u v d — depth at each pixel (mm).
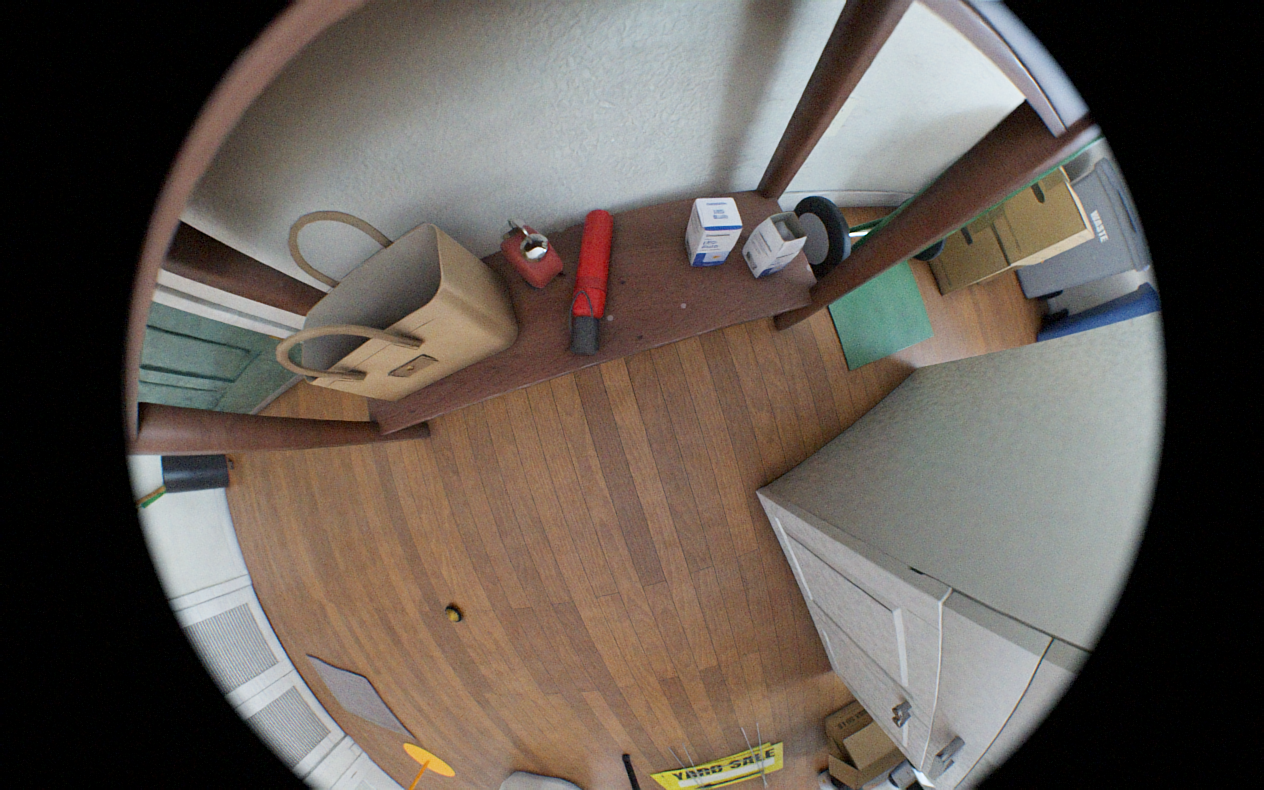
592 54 231
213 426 116
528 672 592
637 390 671
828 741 525
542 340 495
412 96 190
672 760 554
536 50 204
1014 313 739
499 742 542
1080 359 150
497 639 602
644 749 562
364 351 288
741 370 680
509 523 637
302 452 626
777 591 632
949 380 493
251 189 122
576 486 649
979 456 256
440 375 466
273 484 604
